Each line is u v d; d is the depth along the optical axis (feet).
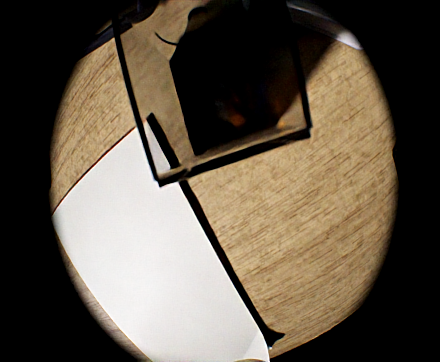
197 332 0.624
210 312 0.592
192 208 0.507
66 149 0.506
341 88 0.414
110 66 0.438
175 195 0.495
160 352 0.689
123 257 0.563
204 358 0.671
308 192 0.485
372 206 0.481
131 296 0.607
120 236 0.543
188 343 0.648
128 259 0.563
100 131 0.484
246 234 0.529
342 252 0.524
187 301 0.586
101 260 0.578
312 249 0.527
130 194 0.504
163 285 0.577
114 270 0.583
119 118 0.472
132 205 0.512
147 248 0.545
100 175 0.498
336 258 0.531
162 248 0.540
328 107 0.429
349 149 0.449
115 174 0.493
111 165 0.488
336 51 0.393
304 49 0.401
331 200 0.486
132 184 0.496
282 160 0.470
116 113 0.469
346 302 0.576
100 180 0.502
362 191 0.473
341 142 0.447
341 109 0.427
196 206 0.518
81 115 0.476
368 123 0.428
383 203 0.476
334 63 0.401
